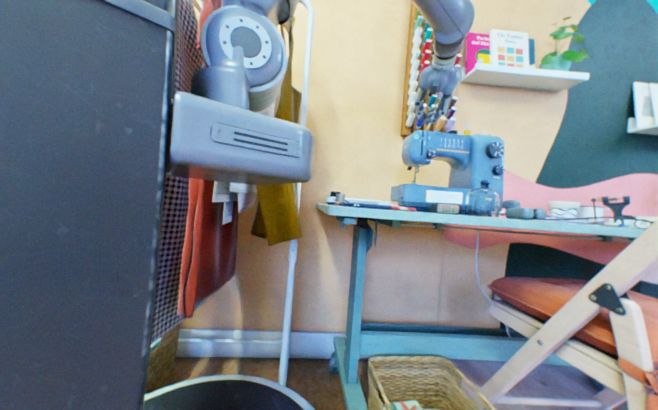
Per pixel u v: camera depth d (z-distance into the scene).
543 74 1.151
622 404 1.031
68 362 0.209
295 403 0.564
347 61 1.139
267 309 1.113
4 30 0.183
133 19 0.223
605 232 0.574
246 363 1.055
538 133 1.280
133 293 0.230
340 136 1.138
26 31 0.189
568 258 1.299
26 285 0.194
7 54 0.184
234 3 0.339
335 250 1.139
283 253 1.118
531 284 0.715
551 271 1.291
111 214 0.219
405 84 1.141
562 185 1.293
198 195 0.667
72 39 0.202
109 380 0.225
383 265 1.160
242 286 1.103
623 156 1.321
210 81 0.315
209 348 1.077
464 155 0.815
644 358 0.454
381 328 1.035
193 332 1.071
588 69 1.300
